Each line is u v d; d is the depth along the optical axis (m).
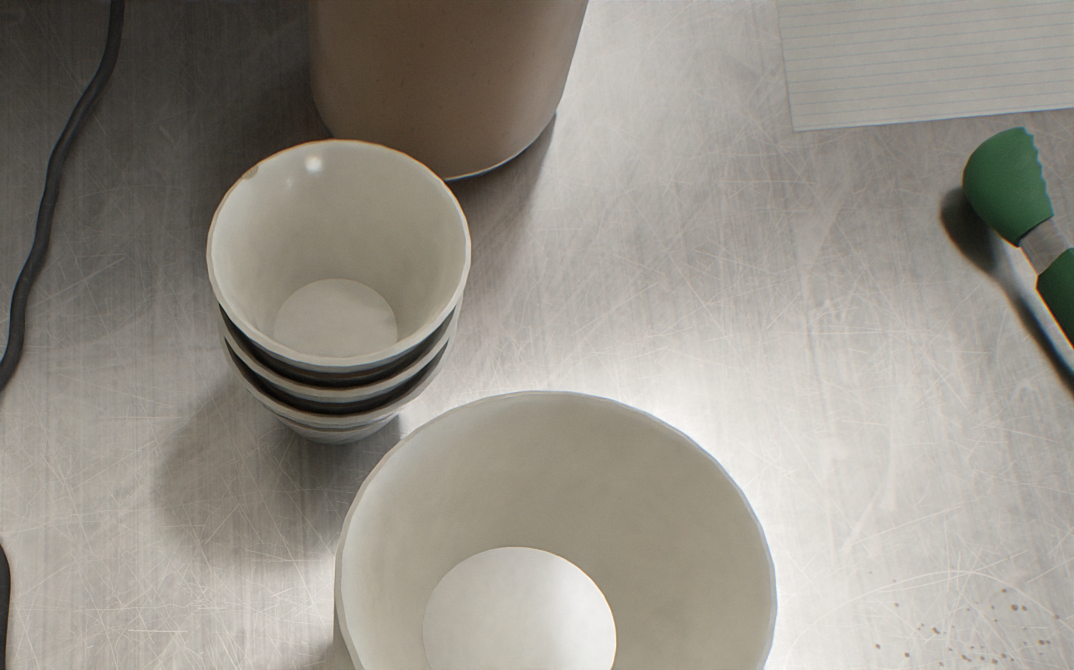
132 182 0.532
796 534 0.467
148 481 0.484
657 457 0.354
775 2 0.550
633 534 0.375
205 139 0.538
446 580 0.394
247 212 0.417
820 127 0.528
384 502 0.353
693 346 0.496
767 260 0.508
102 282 0.516
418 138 0.493
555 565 0.394
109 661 0.459
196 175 0.532
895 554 0.463
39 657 0.460
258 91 0.546
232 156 0.535
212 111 0.543
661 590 0.370
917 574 0.460
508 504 0.385
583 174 0.525
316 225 0.438
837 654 0.451
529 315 0.504
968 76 0.532
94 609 0.466
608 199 0.521
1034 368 0.487
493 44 0.447
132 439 0.491
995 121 0.525
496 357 0.498
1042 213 0.479
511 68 0.463
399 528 0.366
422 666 0.378
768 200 0.517
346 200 0.431
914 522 0.467
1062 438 0.476
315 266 0.451
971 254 0.505
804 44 0.542
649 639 0.372
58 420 0.495
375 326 0.449
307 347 0.447
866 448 0.478
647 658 0.369
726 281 0.505
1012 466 0.473
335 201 0.431
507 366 0.496
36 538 0.477
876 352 0.492
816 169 0.521
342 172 0.422
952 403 0.483
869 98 0.531
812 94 0.533
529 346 0.499
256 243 0.427
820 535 0.467
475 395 0.492
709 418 0.485
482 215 0.521
